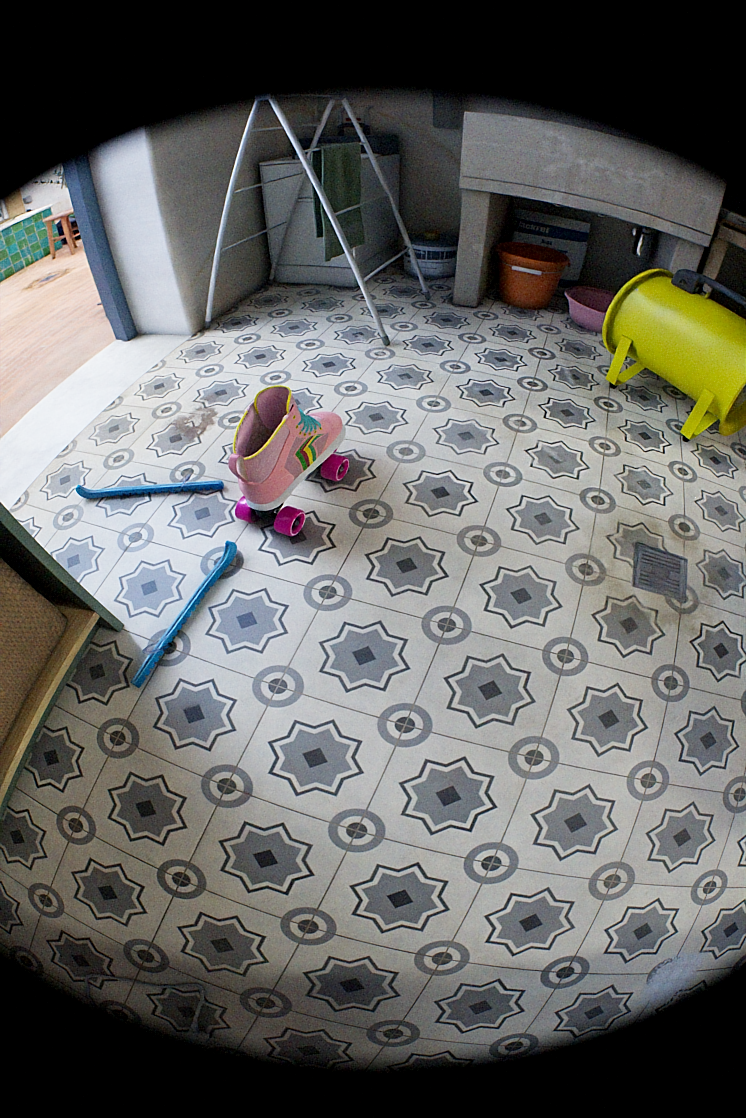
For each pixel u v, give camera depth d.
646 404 1.195
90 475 1.048
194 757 0.723
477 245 1.221
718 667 0.794
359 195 1.065
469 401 1.164
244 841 0.651
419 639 0.835
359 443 1.079
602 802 0.678
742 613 0.853
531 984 0.501
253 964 0.529
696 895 0.562
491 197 1.046
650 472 1.050
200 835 0.652
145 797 0.681
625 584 0.890
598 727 0.747
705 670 0.792
